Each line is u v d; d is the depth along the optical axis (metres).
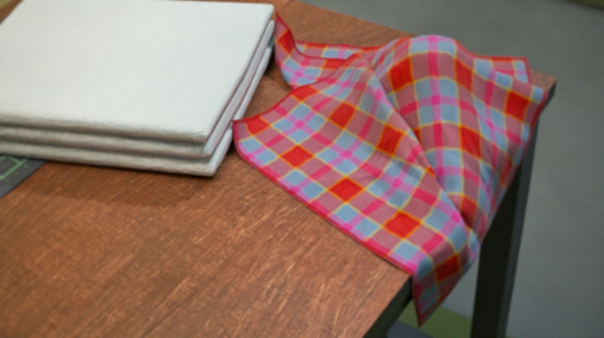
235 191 0.728
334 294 0.625
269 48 0.870
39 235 0.707
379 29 0.919
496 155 0.725
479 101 0.740
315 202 0.706
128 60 0.801
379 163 0.730
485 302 1.035
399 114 0.739
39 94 0.770
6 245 0.701
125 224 0.708
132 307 0.633
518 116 0.758
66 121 0.737
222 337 0.602
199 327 0.612
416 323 1.509
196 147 0.720
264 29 0.843
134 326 0.618
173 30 0.839
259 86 0.853
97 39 0.840
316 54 0.888
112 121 0.727
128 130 0.725
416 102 0.733
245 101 0.799
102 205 0.730
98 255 0.681
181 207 0.718
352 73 0.810
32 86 0.782
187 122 0.713
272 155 0.761
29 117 0.748
